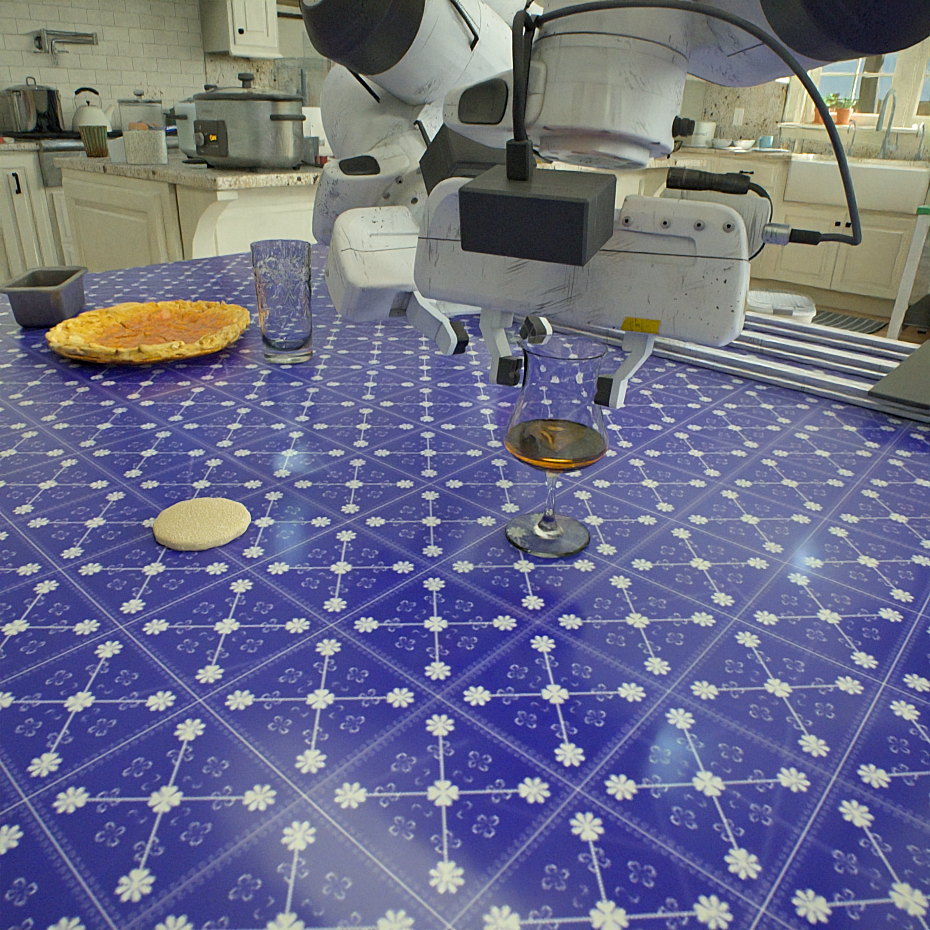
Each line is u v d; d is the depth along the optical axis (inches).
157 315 38.24
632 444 26.20
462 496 22.28
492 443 25.93
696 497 22.64
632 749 13.48
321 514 21.04
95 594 17.27
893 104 181.41
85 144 94.13
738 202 15.43
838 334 38.45
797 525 21.22
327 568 18.57
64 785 12.34
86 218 91.98
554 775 12.89
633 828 11.94
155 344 31.77
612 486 23.16
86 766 12.72
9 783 12.32
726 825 12.02
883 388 29.47
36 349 34.47
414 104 23.08
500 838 11.72
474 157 19.01
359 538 19.92
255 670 15.11
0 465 23.28
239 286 47.72
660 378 33.00
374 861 11.28
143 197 79.93
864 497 22.95
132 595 17.28
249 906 10.55
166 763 12.86
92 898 10.55
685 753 13.41
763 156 188.07
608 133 15.12
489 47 22.09
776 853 11.56
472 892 10.87
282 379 31.44
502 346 18.46
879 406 29.95
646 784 12.76
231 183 70.88
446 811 12.16
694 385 32.27
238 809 12.06
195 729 13.60
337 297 20.12
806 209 185.54
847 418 29.18
